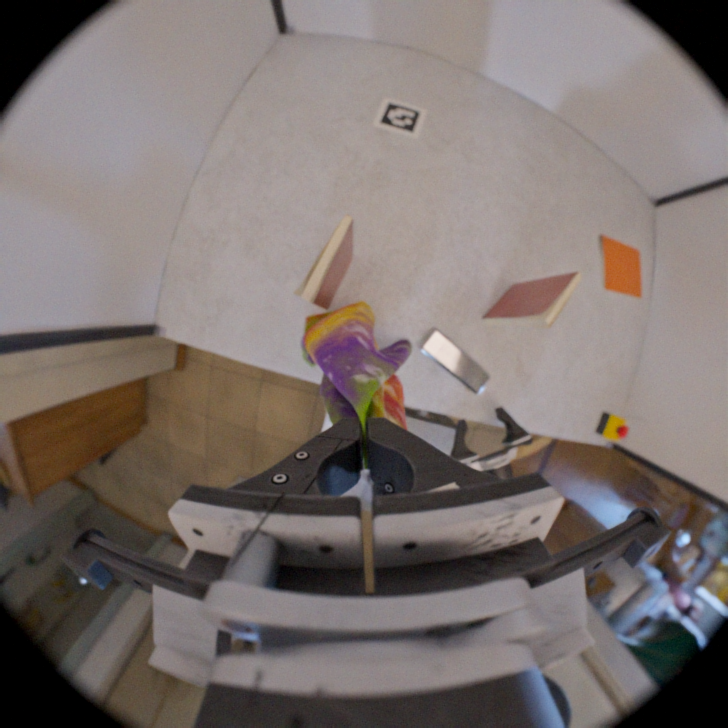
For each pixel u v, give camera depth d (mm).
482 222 426
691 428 305
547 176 412
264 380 1185
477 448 1318
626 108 241
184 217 386
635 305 477
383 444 88
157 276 385
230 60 257
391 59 345
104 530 1304
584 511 1341
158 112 207
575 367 488
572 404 503
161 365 963
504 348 468
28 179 89
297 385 1199
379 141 388
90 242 210
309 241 415
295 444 1246
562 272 450
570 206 426
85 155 142
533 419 499
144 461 1215
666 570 1975
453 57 333
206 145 353
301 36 314
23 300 132
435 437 774
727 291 238
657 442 391
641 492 1632
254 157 377
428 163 401
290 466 73
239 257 410
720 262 249
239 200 391
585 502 1515
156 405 1166
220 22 173
